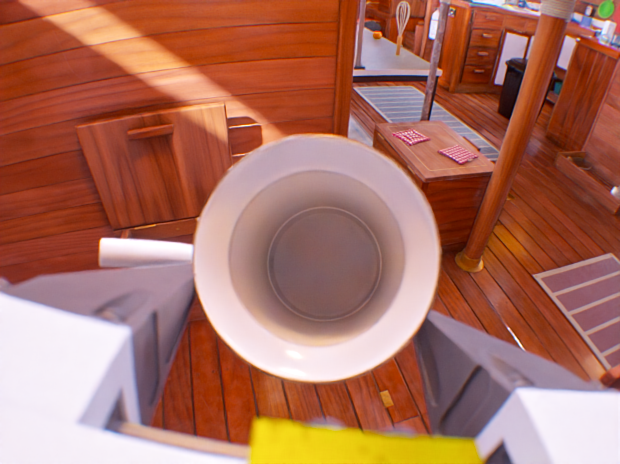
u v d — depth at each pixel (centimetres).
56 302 6.4
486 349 9.6
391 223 14.1
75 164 89.1
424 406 120.5
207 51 81.2
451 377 9.5
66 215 97.9
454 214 163.0
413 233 11.3
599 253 183.4
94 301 7.0
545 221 204.0
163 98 85.6
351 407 120.1
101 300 7.1
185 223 106.8
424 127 179.8
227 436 111.0
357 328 14.2
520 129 123.2
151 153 89.4
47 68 71.1
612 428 6.2
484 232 156.6
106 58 74.7
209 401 119.5
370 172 11.5
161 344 8.3
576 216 209.1
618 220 208.9
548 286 163.4
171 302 8.6
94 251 109.2
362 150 11.2
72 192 94.0
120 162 88.3
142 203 98.1
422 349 11.8
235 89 89.6
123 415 6.3
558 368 8.9
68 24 66.6
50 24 65.2
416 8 422.9
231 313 11.3
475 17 313.9
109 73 77.3
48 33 66.2
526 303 155.9
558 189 232.3
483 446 7.3
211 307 11.1
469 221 169.3
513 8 347.3
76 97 78.1
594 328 144.3
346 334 14.1
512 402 6.8
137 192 95.4
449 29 343.6
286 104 96.2
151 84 82.4
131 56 76.4
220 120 89.1
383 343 10.9
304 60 89.3
